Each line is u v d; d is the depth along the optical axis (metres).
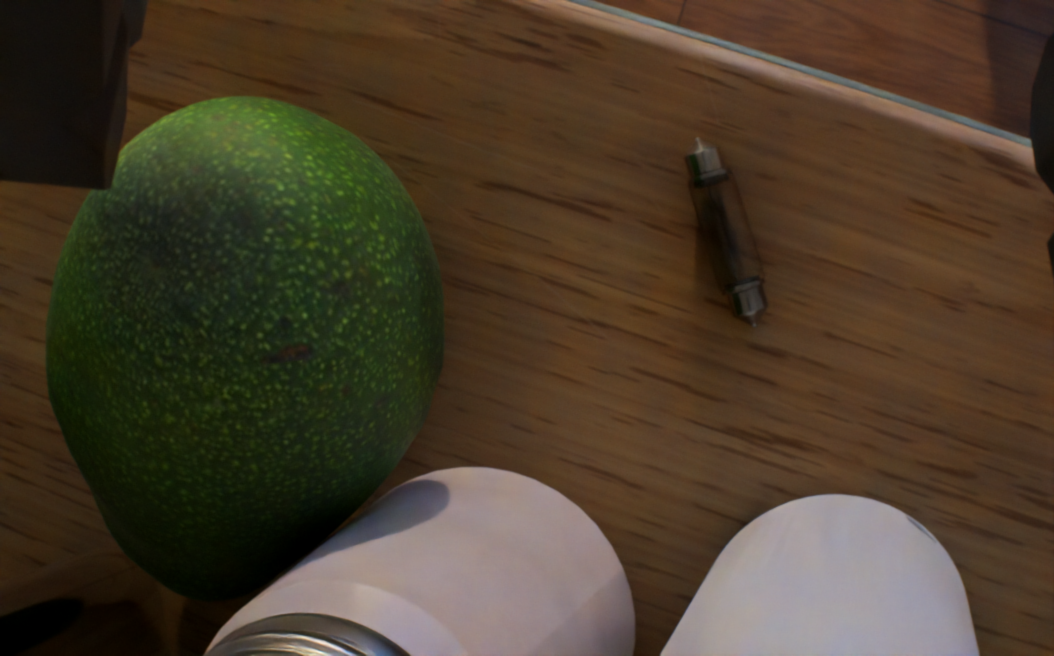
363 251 0.235
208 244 0.228
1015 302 0.275
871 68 1.056
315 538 0.265
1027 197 0.274
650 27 0.290
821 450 0.284
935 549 0.263
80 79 0.063
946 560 0.265
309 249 0.229
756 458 0.287
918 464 0.280
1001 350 0.276
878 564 0.221
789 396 0.285
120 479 0.246
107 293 0.233
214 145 0.234
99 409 0.239
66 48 0.061
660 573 0.291
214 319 0.227
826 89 0.282
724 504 0.288
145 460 0.239
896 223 0.280
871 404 0.282
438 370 0.261
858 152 0.280
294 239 0.229
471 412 0.298
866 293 0.281
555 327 0.294
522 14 0.293
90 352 0.237
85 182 0.070
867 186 0.280
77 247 0.240
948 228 0.278
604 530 0.293
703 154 0.279
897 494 0.281
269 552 0.260
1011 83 1.035
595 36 0.290
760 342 0.286
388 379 0.243
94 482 0.255
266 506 0.245
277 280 0.228
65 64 0.062
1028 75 1.032
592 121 0.291
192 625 0.312
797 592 0.198
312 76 0.302
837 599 0.194
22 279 0.318
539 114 0.293
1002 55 1.036
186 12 0.307
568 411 0.294
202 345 0.228
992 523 0.278
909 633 0.187
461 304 0.298
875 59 1.055
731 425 0.287
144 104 0.310
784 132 0.283
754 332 0.286
